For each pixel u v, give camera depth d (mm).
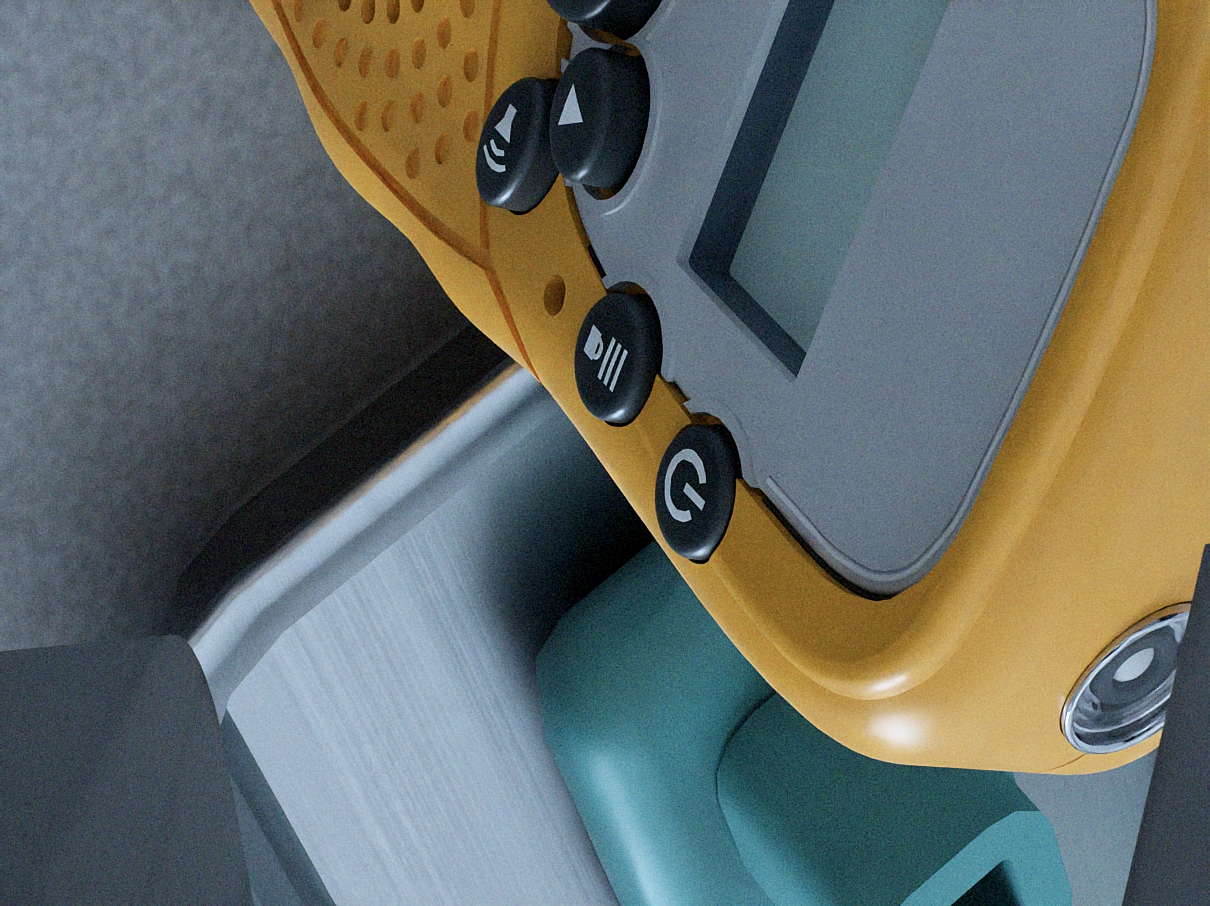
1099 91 143
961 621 148
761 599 158
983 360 147
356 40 194
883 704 152
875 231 154
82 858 55
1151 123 139
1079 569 147
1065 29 145
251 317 239
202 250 234
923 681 150
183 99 226
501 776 278
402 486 232
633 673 260
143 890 59
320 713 261
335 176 237
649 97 170
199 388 240
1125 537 147
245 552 240
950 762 156
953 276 149
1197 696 53
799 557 156
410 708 267
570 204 175
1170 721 52
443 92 187
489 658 270
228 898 67
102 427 236
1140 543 148
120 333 233
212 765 66
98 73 221
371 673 262
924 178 152
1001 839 251
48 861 53
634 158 170
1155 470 145
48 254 226
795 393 158
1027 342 145
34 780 56
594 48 170
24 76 218
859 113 161
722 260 169
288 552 229
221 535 244
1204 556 59
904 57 159
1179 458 146
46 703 59
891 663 150
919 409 151
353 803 269
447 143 186
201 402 240
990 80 149
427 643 264
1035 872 257
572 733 262
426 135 187
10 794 55
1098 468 144
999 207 147
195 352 238
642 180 170
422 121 187
